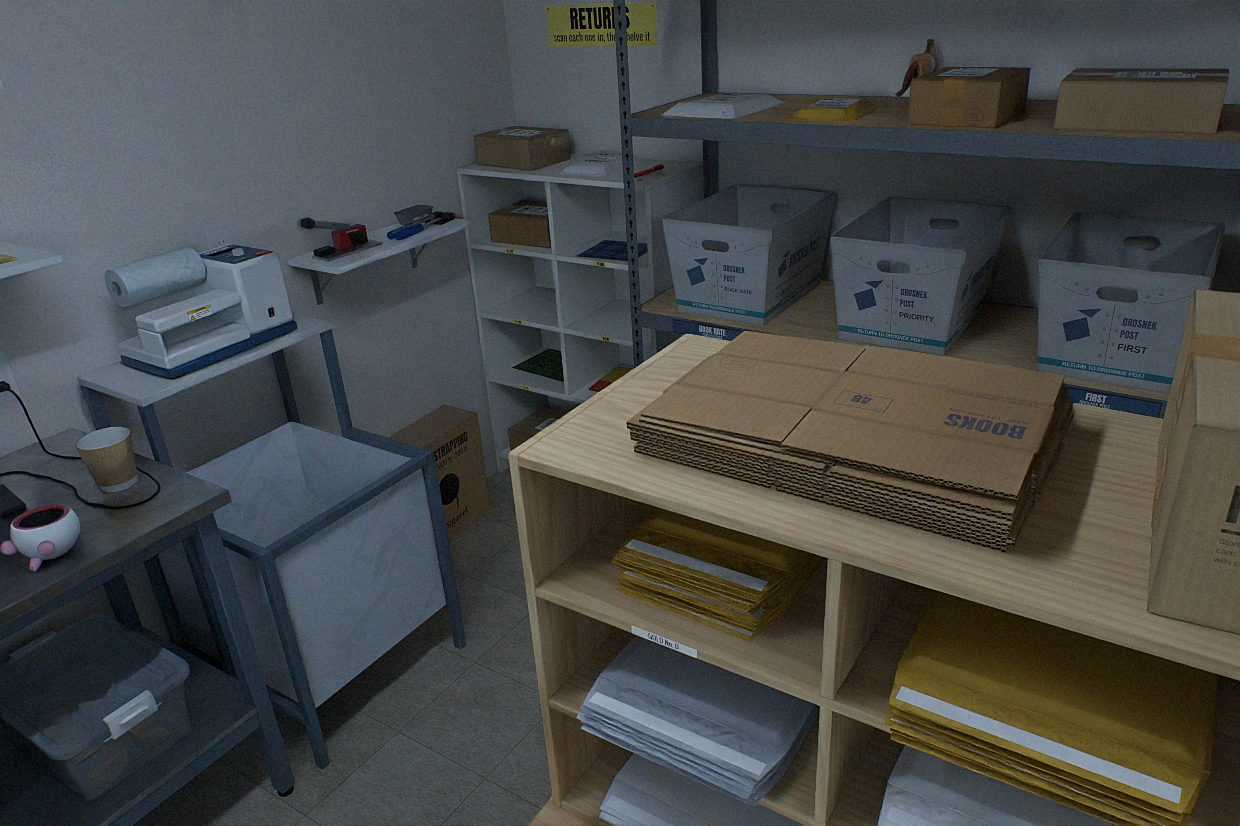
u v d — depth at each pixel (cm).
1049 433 79.7
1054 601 65.5
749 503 79.4
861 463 75.1
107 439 191.9
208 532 188.7
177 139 227.7
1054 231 246.8
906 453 75.7
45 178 204.2
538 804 216.5
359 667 235.6
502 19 315.5
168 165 227.1
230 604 197.0
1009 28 233.2
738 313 256.5
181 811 220.3
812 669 83.4
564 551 100.5
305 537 209.5
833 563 73.7
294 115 254.2
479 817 214.1
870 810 88.2
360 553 227.7
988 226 229.9
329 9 256.8
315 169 263.6
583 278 316.4
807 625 88.9
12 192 199.3
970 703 73.8
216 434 253.8
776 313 259.5
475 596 290.2
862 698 79.8
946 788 83.7
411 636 274.2
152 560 238.7
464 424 315.1
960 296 224.5
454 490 314.0
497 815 214.3
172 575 238.9
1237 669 58.9
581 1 297.3
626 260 290.5
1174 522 60.2
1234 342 67.6
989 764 71.1
